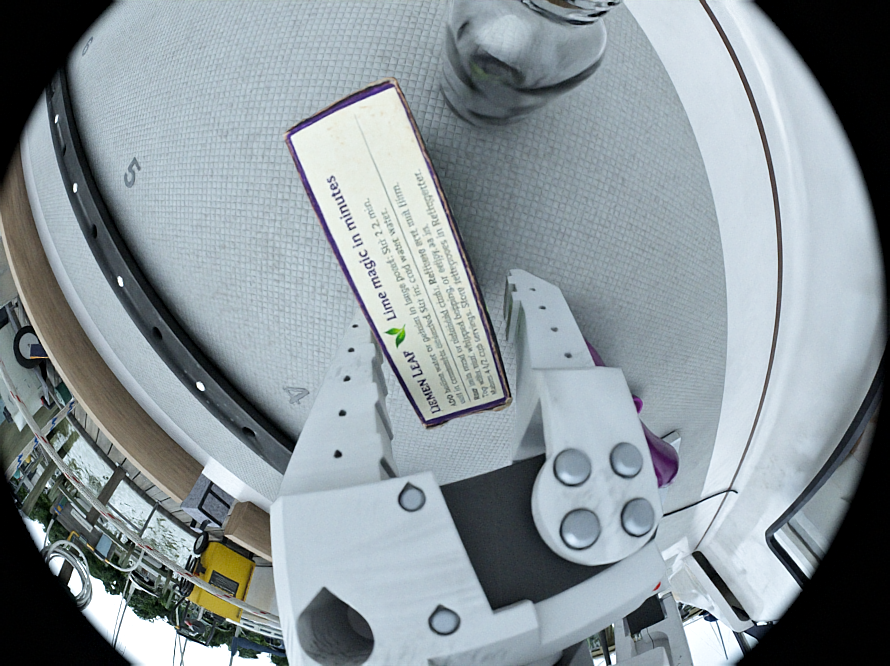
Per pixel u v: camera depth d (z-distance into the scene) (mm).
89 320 144
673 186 115
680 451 220
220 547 1415
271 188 117
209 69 83
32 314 92
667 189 116
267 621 1232
